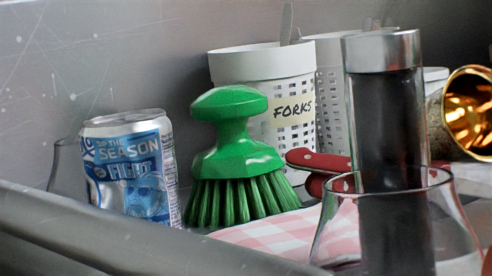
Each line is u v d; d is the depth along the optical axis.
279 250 0.637
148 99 0.950
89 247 0.559
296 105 0.904
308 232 0.678
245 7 1.013
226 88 0.808
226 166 0.794
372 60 0.549
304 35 1.064
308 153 0.848
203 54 0.985
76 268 0.652
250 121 0.902
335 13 1.089
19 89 0.869
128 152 0.665
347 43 0.558
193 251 0.472
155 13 0.949
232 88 0.807
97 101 0.916
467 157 0.862
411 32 0.551
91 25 0.908
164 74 0.959
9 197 0.680
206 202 0.802
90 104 0.912
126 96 0.935
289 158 0.846
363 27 1.047
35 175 0.883
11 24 0.861
